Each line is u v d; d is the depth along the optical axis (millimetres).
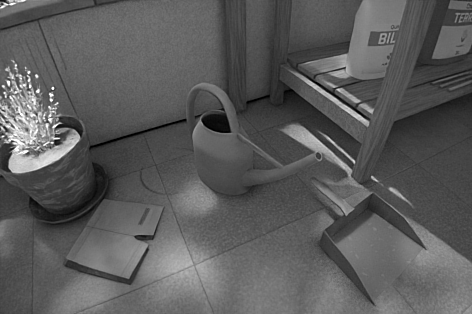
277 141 1016
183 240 735
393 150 961
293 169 631
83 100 918
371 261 669
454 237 700
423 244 683
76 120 789
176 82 1026
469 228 716
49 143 730
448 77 921
